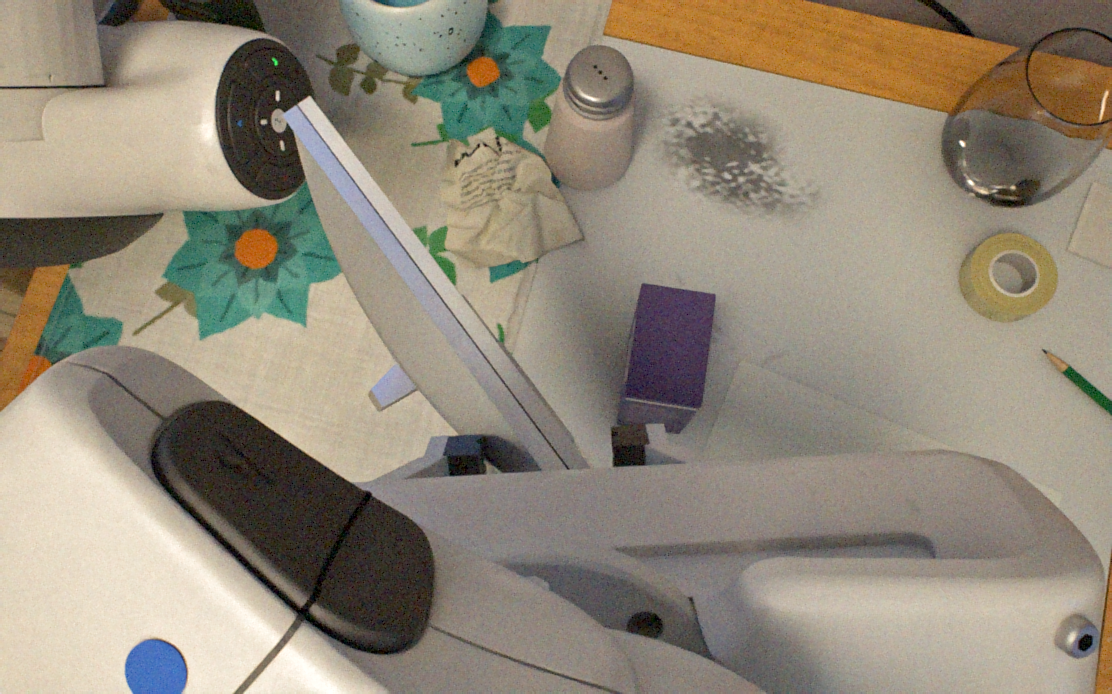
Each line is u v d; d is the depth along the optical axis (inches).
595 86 20.40
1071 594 5.63
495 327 23.70
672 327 19.42
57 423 3.20
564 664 3.70
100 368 3.51
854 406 23.18
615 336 23.66
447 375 10.55
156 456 3.34
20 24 13.56
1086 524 22.54
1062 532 6.33
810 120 24.87
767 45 25.36
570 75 20.47
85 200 14.74
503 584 4.06
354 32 23.33
